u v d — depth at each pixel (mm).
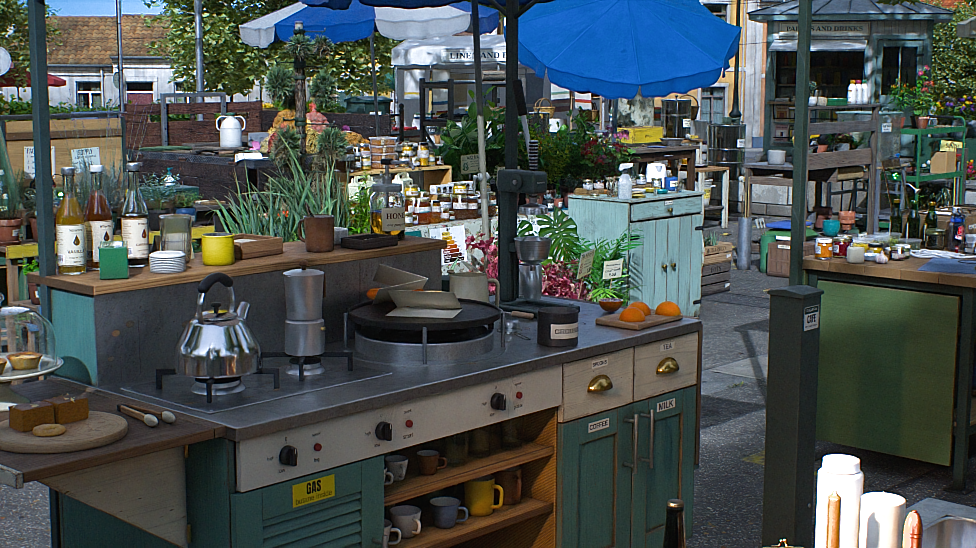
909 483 5678
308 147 12821
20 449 2726
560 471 3764
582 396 3792
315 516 3133
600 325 4067
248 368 3179
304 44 7647
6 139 8690
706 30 10214
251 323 3597
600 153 9560
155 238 3619
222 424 2948
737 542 4977
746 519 5227
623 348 3913
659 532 4132
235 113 14381
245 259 3664
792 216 5853
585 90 9809
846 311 5798
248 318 3588
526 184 4202
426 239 4086
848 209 13017
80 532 3387
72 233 3372
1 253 6739
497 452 3714
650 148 13316
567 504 3793
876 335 5718
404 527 3492
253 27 9879
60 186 8996
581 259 7795
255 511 2997
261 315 3618
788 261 11039
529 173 4192
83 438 2762
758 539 5009
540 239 4243
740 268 11477
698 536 5038
